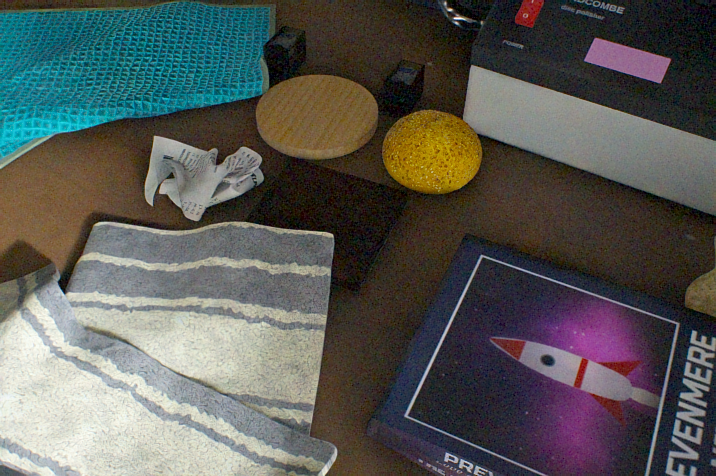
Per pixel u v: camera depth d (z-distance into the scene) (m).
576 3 0.488
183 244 0.459
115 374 0.382
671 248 0.474
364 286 0.449
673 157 0.469
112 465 0.351
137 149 0.537
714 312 0.410
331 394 0.397
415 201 0.502
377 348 0.418
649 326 0.379
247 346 0.411
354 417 0.388
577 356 0.366
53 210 0.492
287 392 0.393
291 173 0.499
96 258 0.445
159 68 0.595
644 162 0.482
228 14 0.662
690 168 0.468
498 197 0.505
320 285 0.432
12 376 0.363
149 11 0.655
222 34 0.634
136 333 0.405
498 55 0.485
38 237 0.475
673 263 0.465
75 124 0.538
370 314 0.435
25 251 0.466
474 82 0.509
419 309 0.438
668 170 0.477
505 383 0.355
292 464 0.354
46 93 0.564
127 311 0.418
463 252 0.414
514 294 0.393
